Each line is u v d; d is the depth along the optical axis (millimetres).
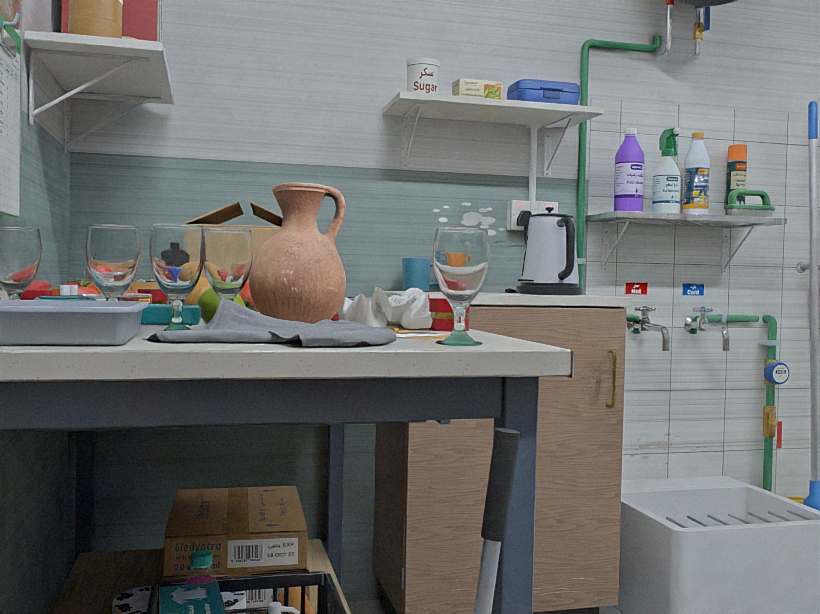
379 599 2315
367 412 856
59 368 754
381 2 2259
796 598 2067
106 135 2097
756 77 2557
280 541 1688
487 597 801
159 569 1928
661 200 2359
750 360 2583
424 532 1943
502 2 2344
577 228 2407
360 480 2291
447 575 1961
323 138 2233
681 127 2494
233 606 1489
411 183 2297
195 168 2152
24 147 1574
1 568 1440
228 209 1813
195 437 2177
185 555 1648
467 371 852
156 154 2128
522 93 2182
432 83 2143
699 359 2538
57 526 1970
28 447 1643
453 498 1958
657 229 2486
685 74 2496
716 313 2547
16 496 1546
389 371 831
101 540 2128
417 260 2182
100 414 791
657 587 2068
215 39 2154
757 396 2594
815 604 2082
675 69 2487
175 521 1740
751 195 2380
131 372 770
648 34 2460
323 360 814
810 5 2595
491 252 2362
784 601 2059
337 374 818
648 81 2466
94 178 2092
